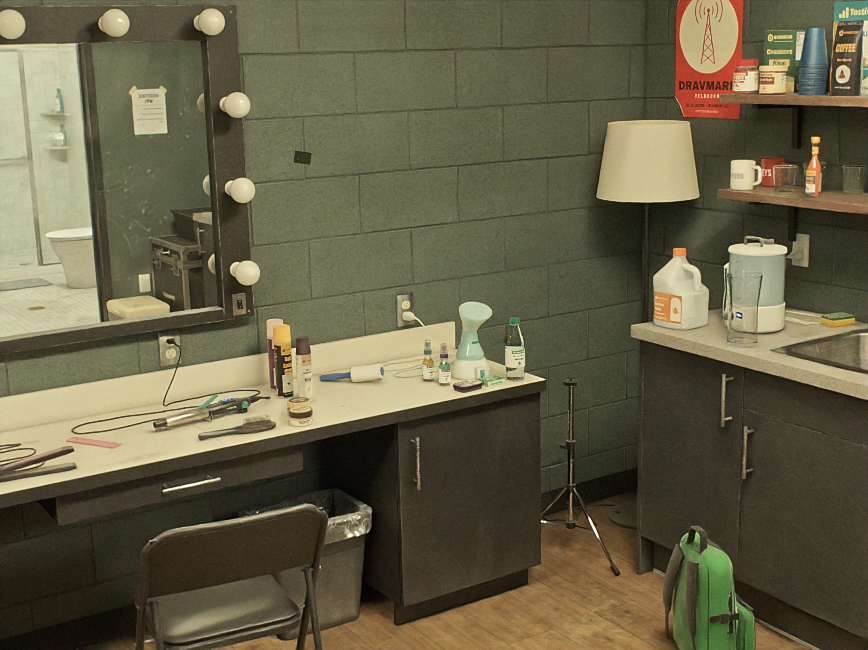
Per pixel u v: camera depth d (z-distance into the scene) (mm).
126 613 3866
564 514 4792
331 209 4024
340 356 4120
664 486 4045
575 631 3827
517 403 3928
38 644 3721
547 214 4530
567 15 4420
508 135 4369
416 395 3796
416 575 3823
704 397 3825
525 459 3988
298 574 3764
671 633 3796
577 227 4622
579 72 4497
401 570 3797
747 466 3708
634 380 4928
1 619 3647
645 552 4216
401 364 4179
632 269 4816
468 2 4177
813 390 3447
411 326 4282
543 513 4388
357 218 4085
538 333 4607
